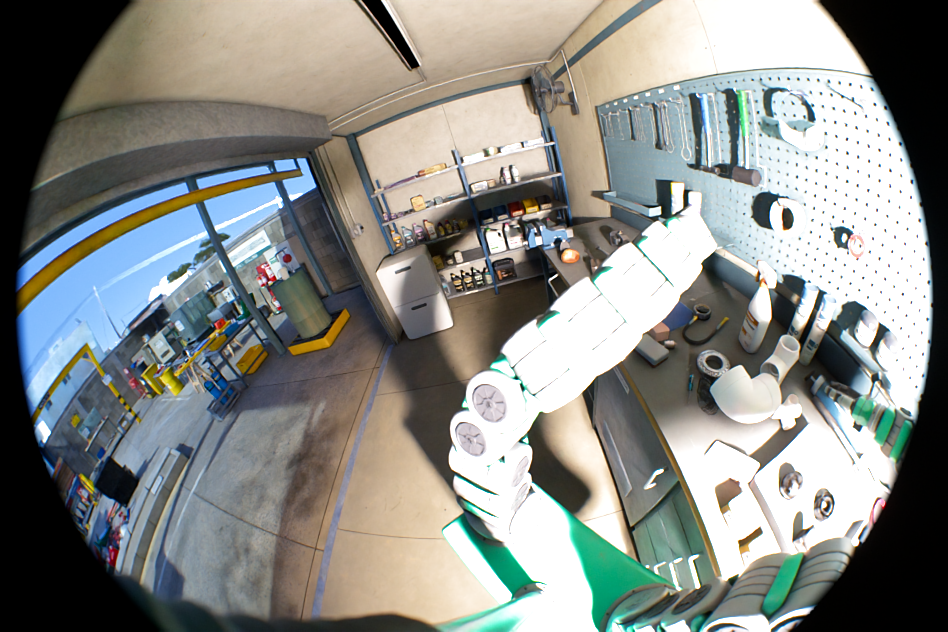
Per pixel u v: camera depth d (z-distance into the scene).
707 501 0.305
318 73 0.944
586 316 0.276
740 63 0.318
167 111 0.367
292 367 3.035
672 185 0.906
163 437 2.138
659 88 0.761
